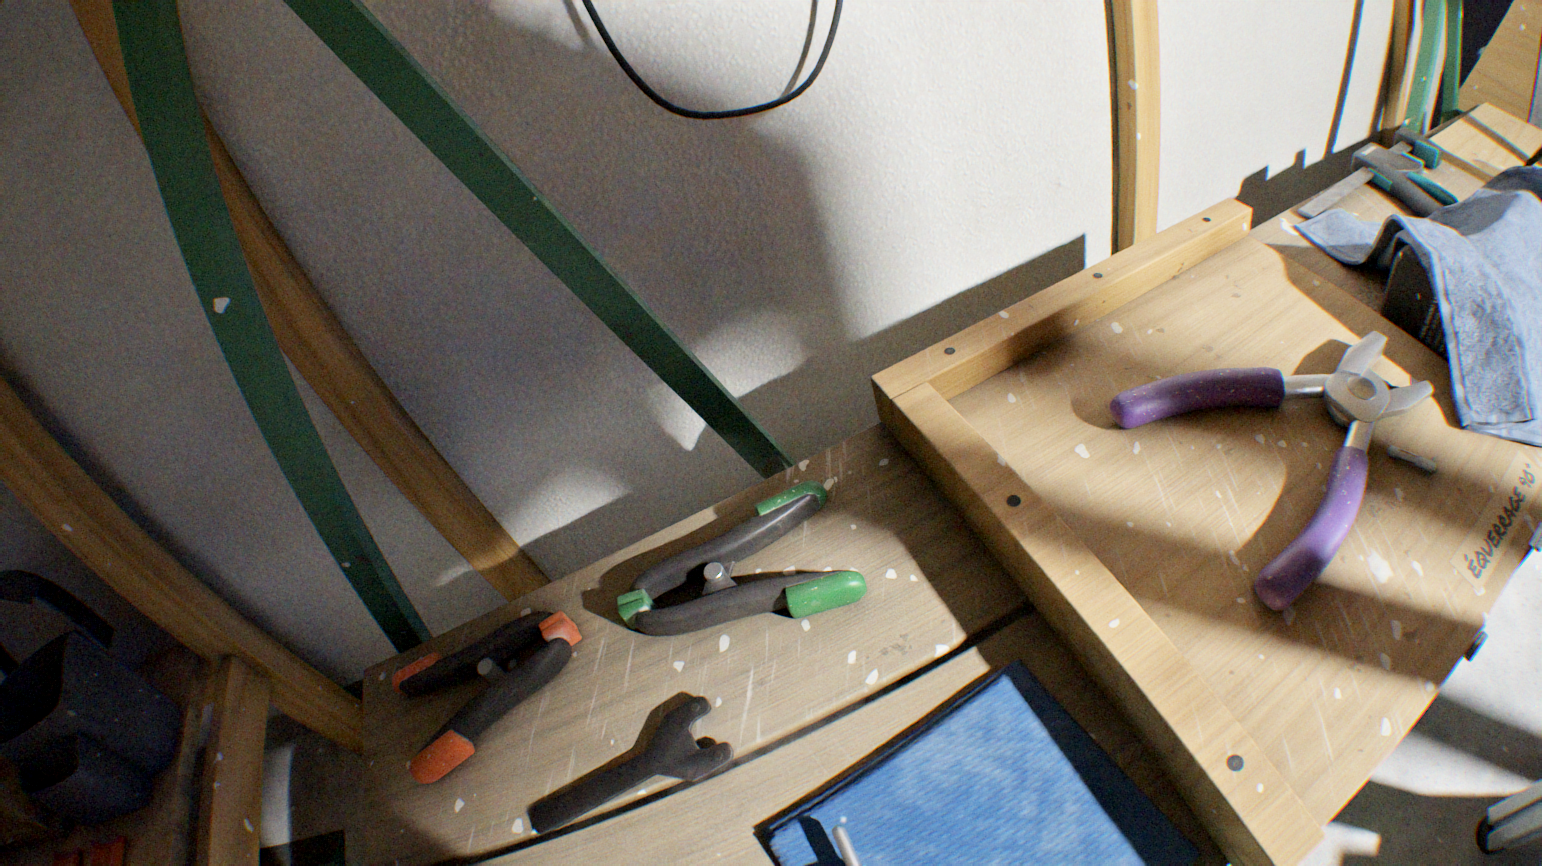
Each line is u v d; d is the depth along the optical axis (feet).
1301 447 1.140
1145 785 0.876
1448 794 1.026
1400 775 1.153
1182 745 0.787
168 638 1.821
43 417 1.205
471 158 1.053
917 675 1.204
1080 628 1.005
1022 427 1.429
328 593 2.006
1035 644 1.124
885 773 1.026
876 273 2.053
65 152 0.910
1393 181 1.621
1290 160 2.455
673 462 2.223
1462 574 0.795
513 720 1.308
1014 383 1.529
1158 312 1.551
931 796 0.974
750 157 1.682
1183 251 1.577
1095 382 1.454
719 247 1.814
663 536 1.573
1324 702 0.796
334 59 1.144
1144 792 0.868
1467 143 1.684
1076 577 1.039
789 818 1.018
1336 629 0.867
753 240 1.838
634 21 1.362
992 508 1.191
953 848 0.900
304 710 1.980
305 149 1.234
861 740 1.097
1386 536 0.928
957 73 1.715
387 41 0.870
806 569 1.395
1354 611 0.871
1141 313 1.567
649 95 1.427
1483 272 0.959
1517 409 0.858
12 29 0.650
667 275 1.810
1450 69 1.960
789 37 1.509
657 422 2.100
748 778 1.101
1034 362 1.558
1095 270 1.587
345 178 1.318
